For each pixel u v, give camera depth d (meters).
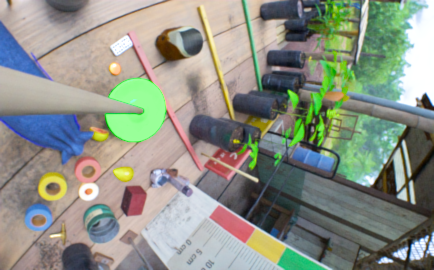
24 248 0.261
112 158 0.416
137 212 0.462
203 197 0.598
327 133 4.683
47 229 0.308
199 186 1.990
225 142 0.497
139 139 0.398
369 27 9.998
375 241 2.146
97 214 0.370
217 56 0.579
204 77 0.584
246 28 0.669
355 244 2.520
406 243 1.747
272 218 3.344
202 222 0.528
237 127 0.514
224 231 0.491
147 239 0.520
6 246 0.226
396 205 1.510
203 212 0.555
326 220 2.684
